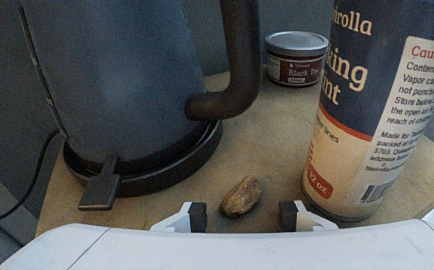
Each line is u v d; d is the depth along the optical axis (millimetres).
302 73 289
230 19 118
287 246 84
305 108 265
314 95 287
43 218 170
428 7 58
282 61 288
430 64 70
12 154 343
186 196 182
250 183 169
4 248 492
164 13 144
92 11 115
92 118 149
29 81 291
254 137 232
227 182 189
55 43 120
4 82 275
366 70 87
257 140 228
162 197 183
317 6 371
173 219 124
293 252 80
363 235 84
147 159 178
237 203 155
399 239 76
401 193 157
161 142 176
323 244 83
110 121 152
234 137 235
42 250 78
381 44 77
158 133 171
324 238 86
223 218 163
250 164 203
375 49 80
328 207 147
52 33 117
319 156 137
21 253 70
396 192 159
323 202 148
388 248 73
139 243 90
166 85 161
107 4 117
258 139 229
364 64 87
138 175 181
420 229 79
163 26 146
